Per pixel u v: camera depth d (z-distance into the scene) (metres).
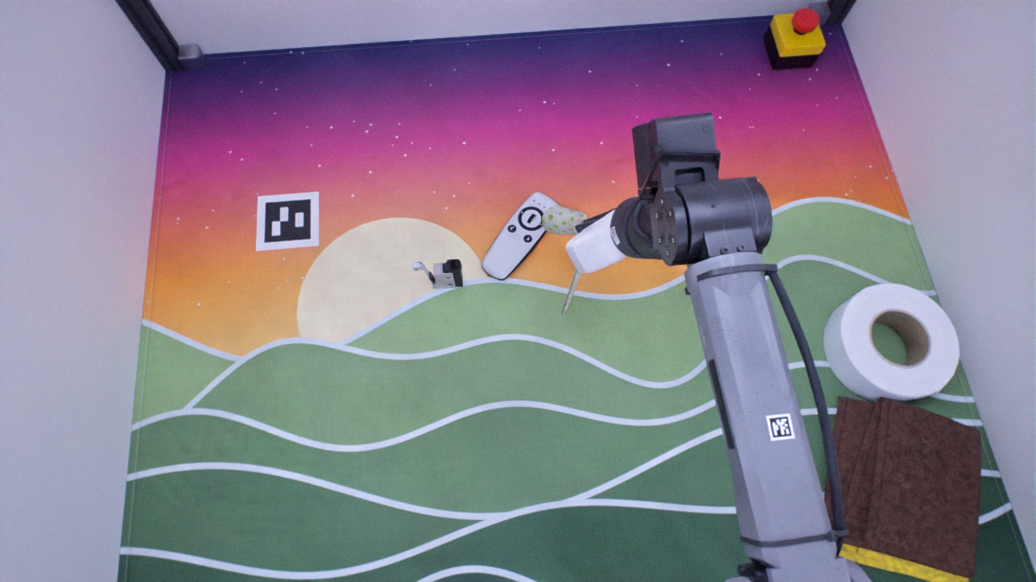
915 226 0.989
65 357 0.736
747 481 0.426
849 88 1.082
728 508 0.844
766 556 0.413
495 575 0.808
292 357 0.897
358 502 0.833
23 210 0.690
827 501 0.836
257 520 0.822
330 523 0.824
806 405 0.894
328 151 1.012
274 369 0.890
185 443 0.853
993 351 0.860
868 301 0.893
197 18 0.999
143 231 0.936
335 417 0.870
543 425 0.874
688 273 0.472
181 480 0.837
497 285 0.942
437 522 0.828
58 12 0.784
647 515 0.838
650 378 0.901
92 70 0.845
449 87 1.060
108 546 0.783
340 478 0.843
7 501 0.629
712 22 1.123
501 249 0.942
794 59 1.069
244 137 1.017
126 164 0.907
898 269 0.969
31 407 0.674
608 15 1.089
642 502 0.843
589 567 0.814
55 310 0.726
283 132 1.022
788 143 1.041
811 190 1.012
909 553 0.808
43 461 0.684
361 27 1.053
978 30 0.835
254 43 1.059
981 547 0.836
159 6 0.971
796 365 0.913
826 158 1.033
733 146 1.036
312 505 0.830
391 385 0.887
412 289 0.936
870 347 0.869
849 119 1.061
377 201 0.984
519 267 0.953
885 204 1.007
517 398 0.886
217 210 0.971
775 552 0.409
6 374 0.643
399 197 0.988
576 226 0.742
